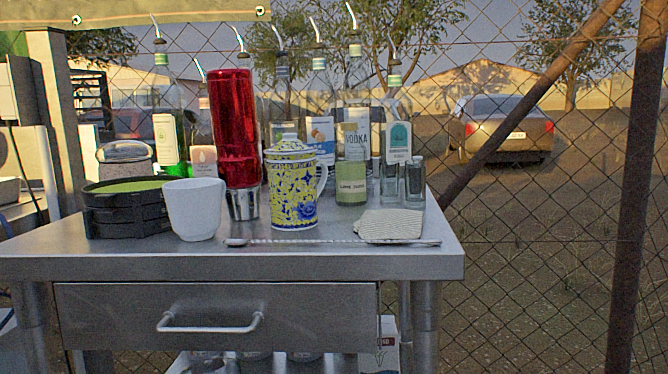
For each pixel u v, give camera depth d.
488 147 1.193
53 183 0.970
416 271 0.580
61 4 1.172
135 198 0.664
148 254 0.609
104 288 0.631
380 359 0.933
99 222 0.682
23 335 0.683
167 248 0.627
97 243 0.662
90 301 0.637
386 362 0.935
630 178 1.178
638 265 1.213
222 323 0.627
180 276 0.610
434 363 0.636
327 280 0.594
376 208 0.806
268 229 0.701
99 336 0.648
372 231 0.645
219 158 0.733
